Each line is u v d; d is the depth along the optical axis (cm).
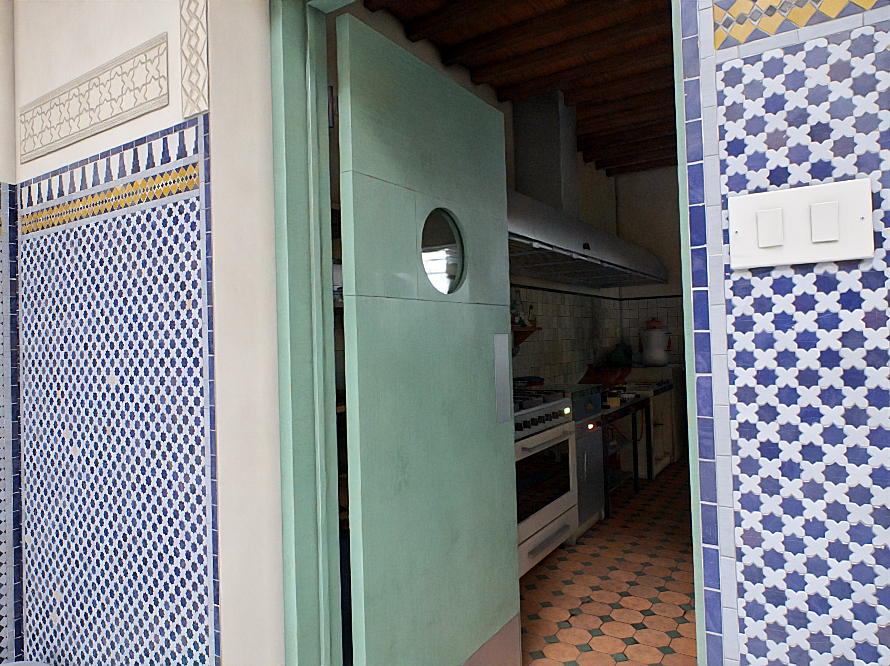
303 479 132.2
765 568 65.7
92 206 144.4
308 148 136.9
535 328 410.6
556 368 491.7
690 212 70.0
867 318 60.7
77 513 148.0
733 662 67.4
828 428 62.5
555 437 320.0
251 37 129.6
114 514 138.7
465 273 184.9
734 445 67.4
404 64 161.1
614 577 300.0
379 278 148.7
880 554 60.1
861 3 61.1
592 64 380.3
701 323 69.3
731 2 67.7
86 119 146.1
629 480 496.5
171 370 126.5
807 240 62.9
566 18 314.6
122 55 137.3
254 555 125.1
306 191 136.3
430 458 164.4
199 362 121.2
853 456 61.4
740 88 67.2
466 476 179.9
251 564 124.4
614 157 588.9
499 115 207.3
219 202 121.1
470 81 386.9
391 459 150.0
